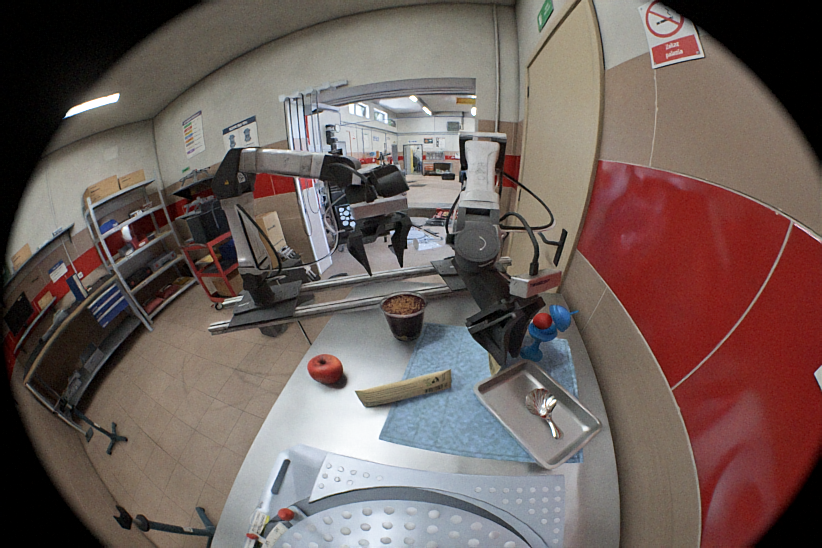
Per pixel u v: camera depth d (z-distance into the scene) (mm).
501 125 1313
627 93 217
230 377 1378
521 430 350
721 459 94
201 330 1774
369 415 387
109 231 1021
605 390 405
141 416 910
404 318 467
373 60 976
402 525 201
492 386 424
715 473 91
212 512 572
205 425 1030
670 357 247
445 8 521
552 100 606
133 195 1346
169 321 1872
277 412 376
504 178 1618
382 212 367
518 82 1021
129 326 1476
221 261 1938
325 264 2632
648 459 217
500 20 572
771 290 83
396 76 1093
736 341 132
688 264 220
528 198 1182
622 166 342
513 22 567
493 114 1260
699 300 200
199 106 1059
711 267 176
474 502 244
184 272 2593
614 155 358
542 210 945
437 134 10381
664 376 251
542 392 395
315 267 2507
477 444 338
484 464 311
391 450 334
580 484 258
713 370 160
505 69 954
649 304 312
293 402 398
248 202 412
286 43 719
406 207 379
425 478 273
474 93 1604
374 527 196
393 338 546
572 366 460
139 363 1325
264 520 189
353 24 654
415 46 868
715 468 95
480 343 381
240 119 1296
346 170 370
